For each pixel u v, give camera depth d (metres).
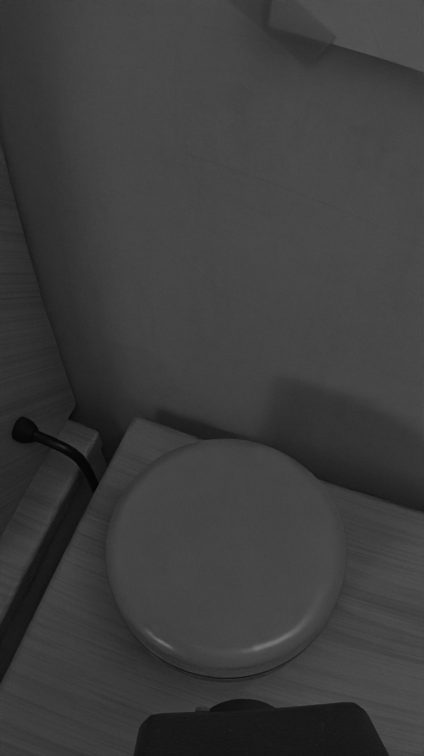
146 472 0.244
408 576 0.351
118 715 0.267
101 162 0.243
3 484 0.337
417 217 0.229
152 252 0.280
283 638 0.215
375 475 0.393
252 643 0.211
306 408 0.351
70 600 0.297
